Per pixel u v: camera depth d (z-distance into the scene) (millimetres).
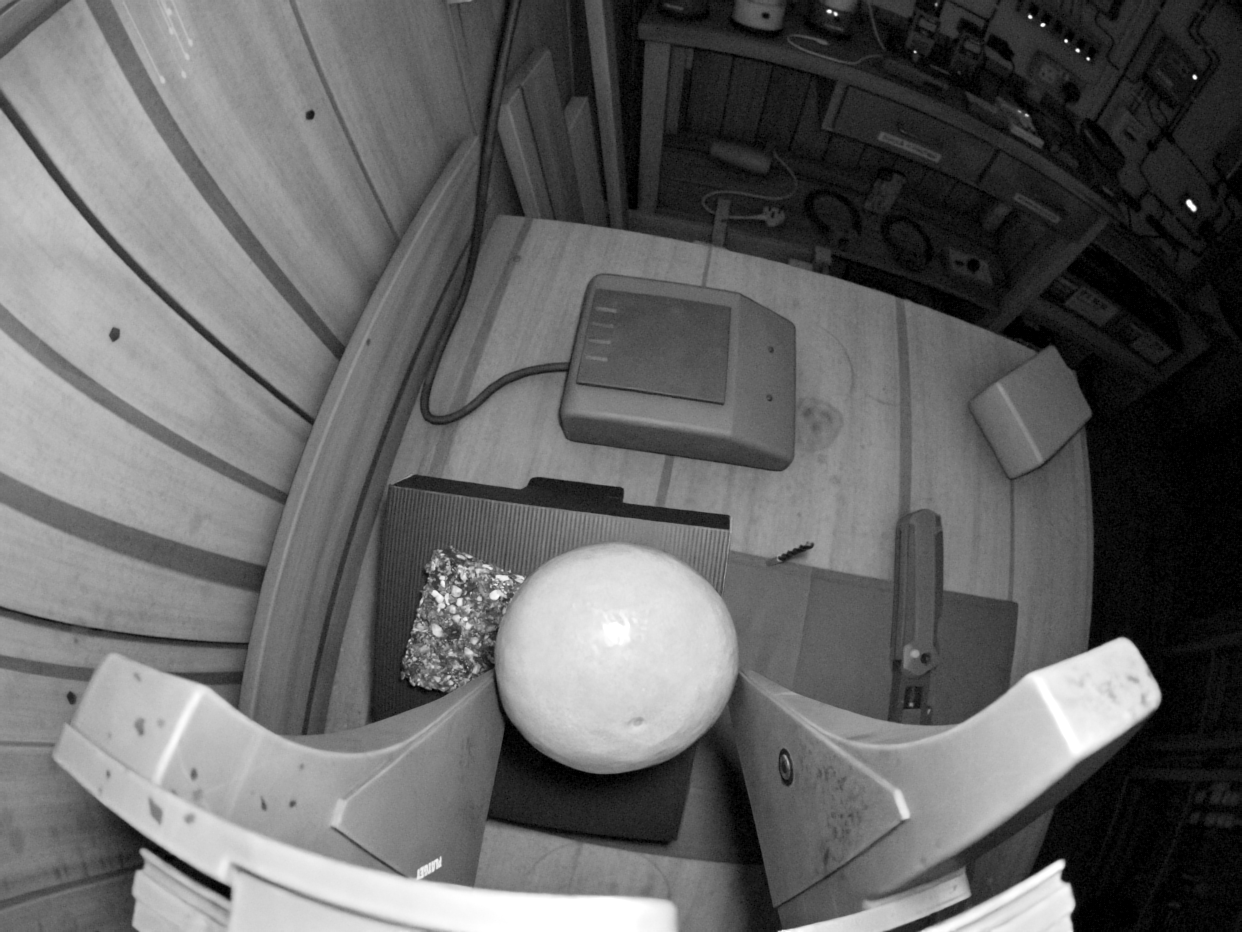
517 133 380
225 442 191
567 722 103
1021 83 683
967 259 1052
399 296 294
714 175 1140
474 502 213
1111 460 1304
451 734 90
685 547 210
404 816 65
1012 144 595
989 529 327
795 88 998
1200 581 1123
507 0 297
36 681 73
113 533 126
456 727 93
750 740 113
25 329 67
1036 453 292
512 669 108
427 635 186
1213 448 1138
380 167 251
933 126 649
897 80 607
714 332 308
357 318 281
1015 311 1008
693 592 115
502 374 361
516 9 218
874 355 370
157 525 152
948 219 1134
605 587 109
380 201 266
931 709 271
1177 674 933
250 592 222
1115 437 1335
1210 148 327
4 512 66
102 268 97
